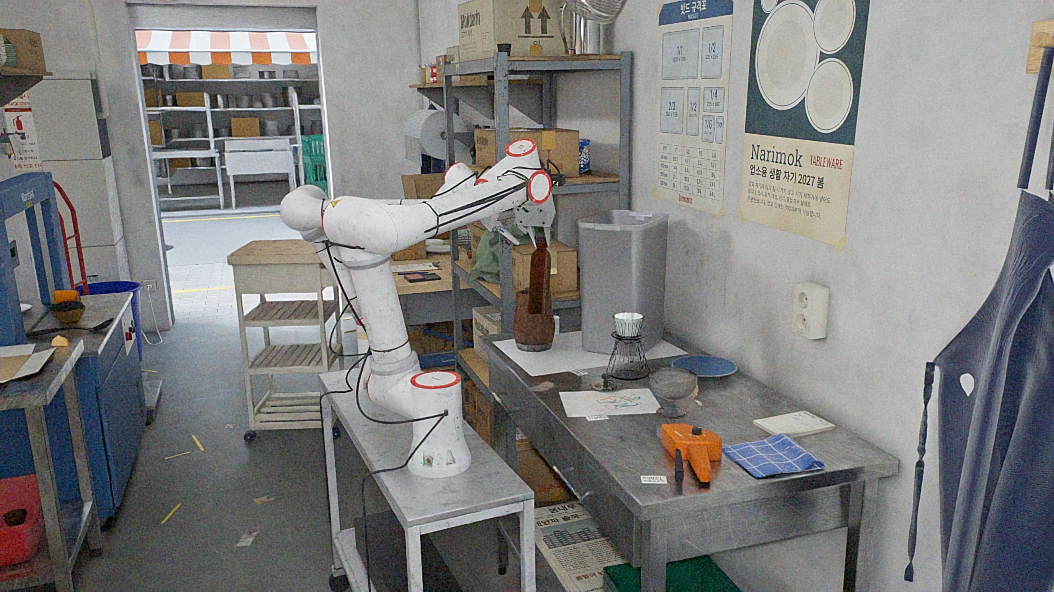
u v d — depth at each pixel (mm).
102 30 5351
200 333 5807
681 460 1669
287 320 3834
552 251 2876
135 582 2857
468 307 3651
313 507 3333
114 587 2832
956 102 1521
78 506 2933
